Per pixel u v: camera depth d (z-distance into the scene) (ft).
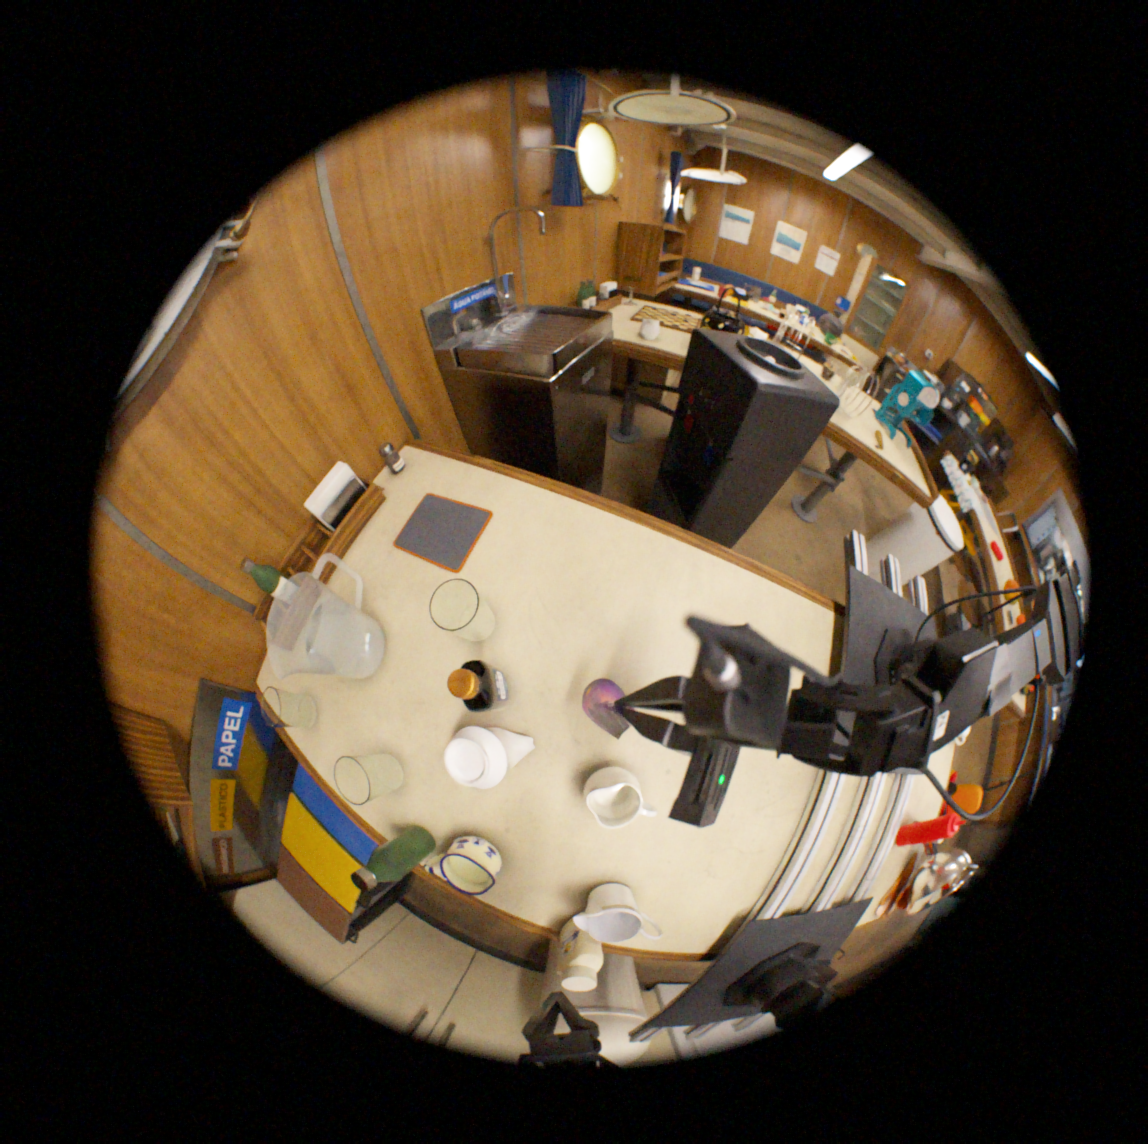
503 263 1.804
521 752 1.121
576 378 2.115
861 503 5.150
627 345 2.862
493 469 1.891
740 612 1.478
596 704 0.883
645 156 1.538
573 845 0.972
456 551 1.604
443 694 1.273
